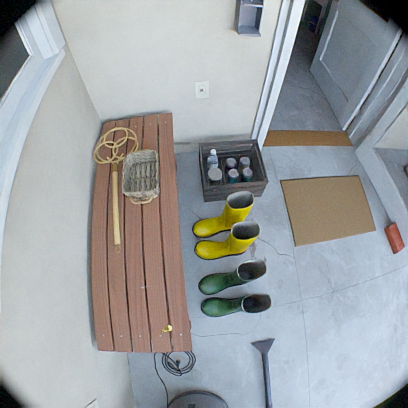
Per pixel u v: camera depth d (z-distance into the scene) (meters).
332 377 1.058
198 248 1.325
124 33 0.735
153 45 0.825
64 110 0.767
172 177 1.033
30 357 0.401
